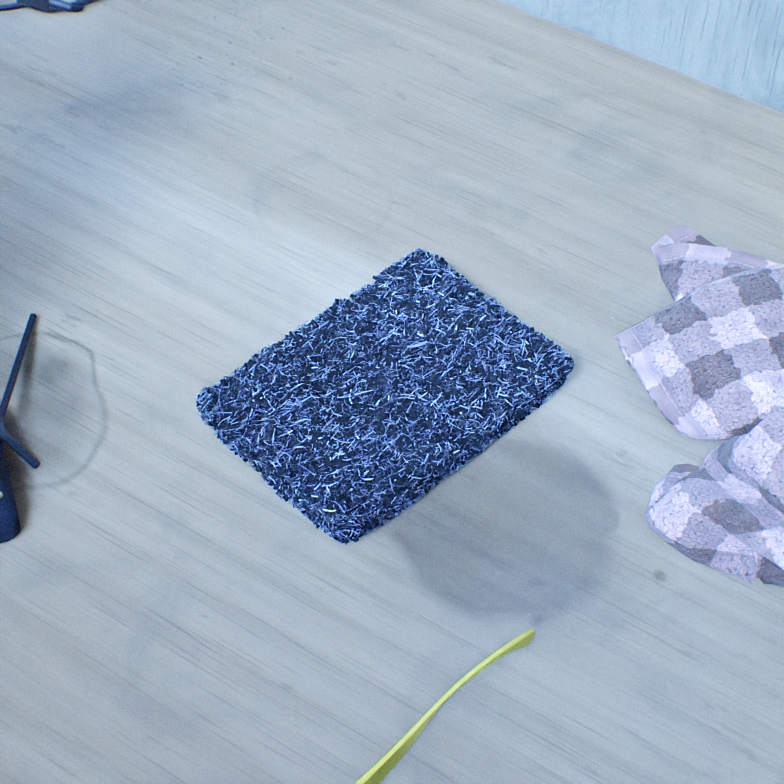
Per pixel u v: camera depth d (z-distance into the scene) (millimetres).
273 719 554
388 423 621
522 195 735
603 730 553
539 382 638
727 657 574
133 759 542
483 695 562
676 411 629
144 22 817
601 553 603
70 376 657
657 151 757
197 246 708
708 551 593
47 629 576
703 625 583
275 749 546
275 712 556
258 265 701
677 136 765
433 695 562
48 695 558
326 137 759
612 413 649
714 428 621
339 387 634
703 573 598
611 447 637
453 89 785
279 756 545
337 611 584
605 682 566
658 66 801
